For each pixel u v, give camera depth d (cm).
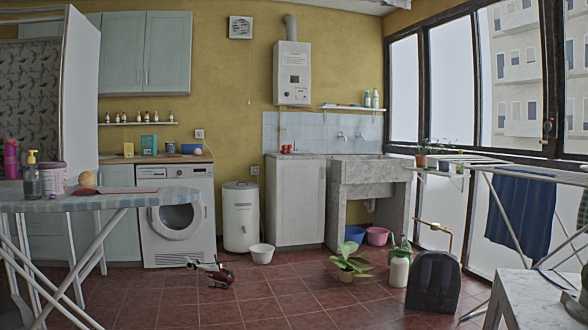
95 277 213.8
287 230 281.3
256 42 301.2
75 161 169.3
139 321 164.8
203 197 245.0
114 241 228.3
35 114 195.1
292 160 275.7
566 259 137.1
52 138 200.7
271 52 306.3
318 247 299.2
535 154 171.2
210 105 296.1
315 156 280.5
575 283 61.2
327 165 299.9
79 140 175.6
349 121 336.0
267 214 312.1
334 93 328.9
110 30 234.2
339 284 223.3
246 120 307.0
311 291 213.2
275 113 313.3
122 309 175.2
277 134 316.1
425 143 286.3
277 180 273.9
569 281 62.5
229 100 300.5
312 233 288.3
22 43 185.7
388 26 326.0
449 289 171.7
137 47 242.6
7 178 148.5
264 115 310.5
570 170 145.3
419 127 291.1
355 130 339.1
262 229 323.1
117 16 234.3
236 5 291.5
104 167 221.1
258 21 299.3
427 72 278.0
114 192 102.3
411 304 182.2
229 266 253.9
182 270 241.6
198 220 242.5
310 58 317.8
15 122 191.2
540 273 68.5
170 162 233.1
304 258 273.9
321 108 324.7
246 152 310.4
